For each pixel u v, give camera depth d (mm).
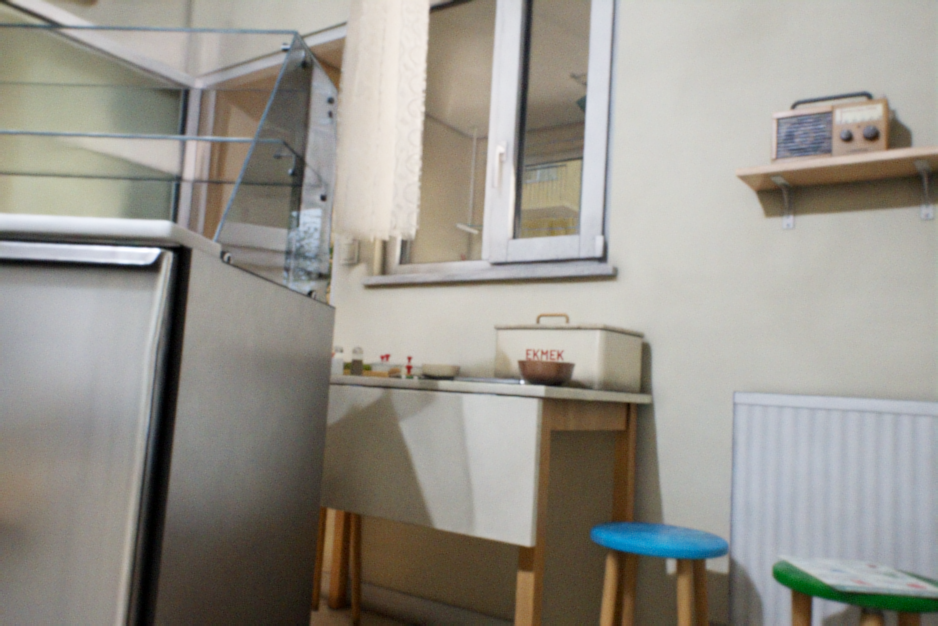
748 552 1826
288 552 1478
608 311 2235
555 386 1859
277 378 1366
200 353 1060
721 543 1706
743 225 2041
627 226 2232
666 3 2244
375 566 2622
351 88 2648
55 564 940
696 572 1798
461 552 2430
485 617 2339
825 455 1754
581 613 2177
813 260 1932
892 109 1871
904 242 1823
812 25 2001
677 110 2185
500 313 2449
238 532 1228
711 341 2054
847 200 1904
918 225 1811
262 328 1283
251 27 3362
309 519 1601
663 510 2076
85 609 931
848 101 1930
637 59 2276
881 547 1673
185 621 1061
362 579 2648
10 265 1001
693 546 1651
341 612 2563
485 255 2570
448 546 2460
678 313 2114
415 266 2740
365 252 2819
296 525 1517
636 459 2135
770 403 1831
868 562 1608
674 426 2085
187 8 3634
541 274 2338
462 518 1716
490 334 2462
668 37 2227
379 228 2582
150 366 958
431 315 2608
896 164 1752
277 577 1423
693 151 2144
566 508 2240
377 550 2625
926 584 1435
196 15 3611
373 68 2607
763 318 1985
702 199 2113
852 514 1708
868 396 1828
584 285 2289
